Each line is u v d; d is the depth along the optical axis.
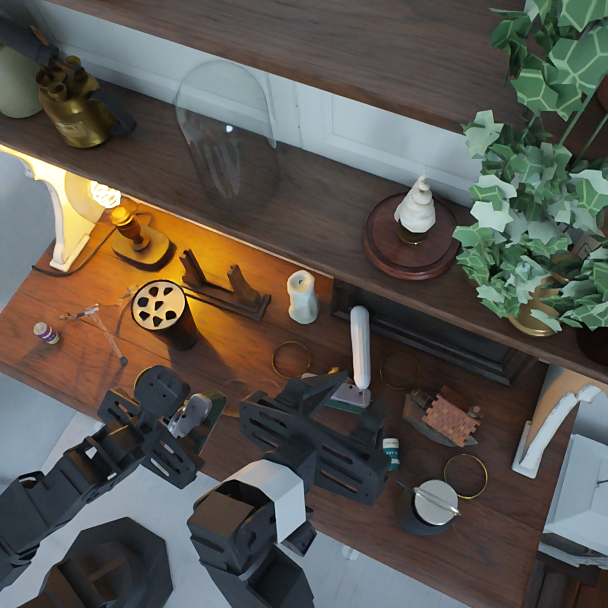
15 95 0.738
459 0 0.434
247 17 0.438
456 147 0.621
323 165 0.723
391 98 0.401
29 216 1.336
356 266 0.663
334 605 0.980
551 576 1.735
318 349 1.009
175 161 0.736
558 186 0.343
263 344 1.018
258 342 1.020
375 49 0.418
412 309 0.934
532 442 0.882
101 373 1.011
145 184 0.724
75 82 0.688
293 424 0.503
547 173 0.333
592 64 0.253
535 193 0.357
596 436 1.294
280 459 0.476
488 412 0.950
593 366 0.601
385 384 0.978
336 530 0.891
